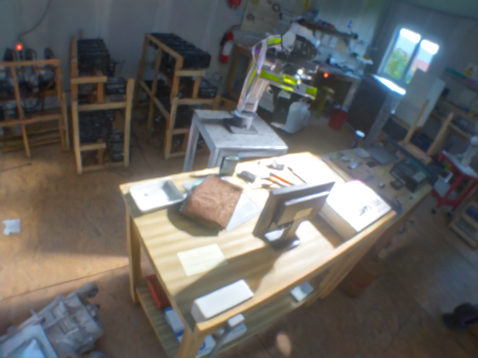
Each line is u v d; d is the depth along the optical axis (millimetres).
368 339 1379
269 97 3126
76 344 853
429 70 4091
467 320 1454
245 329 1039
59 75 1607
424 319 1565
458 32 3549
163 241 717
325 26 3605
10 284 1077
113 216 1661
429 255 2173
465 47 3521
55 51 2123
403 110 2969
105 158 2035
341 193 1017
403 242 2233
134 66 2753
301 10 3436
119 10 2240
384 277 1829
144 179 2021
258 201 958
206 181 884
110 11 2195
